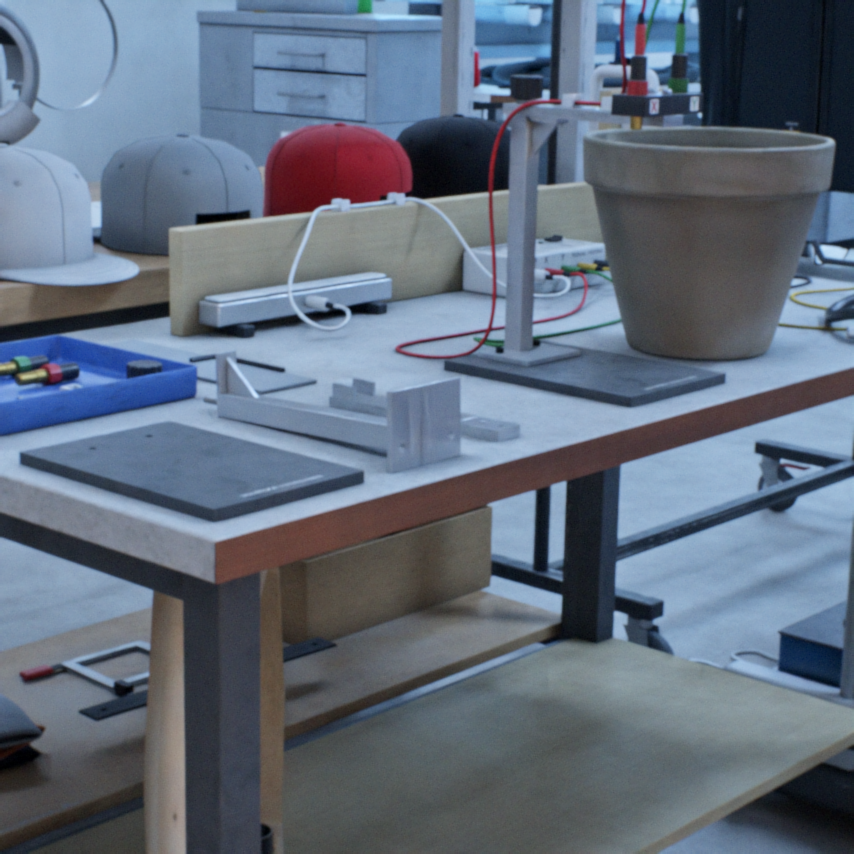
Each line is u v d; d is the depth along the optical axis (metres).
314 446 1.529
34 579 3.723
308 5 5.663
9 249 1.997
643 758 2.286
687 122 7.463
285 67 5.552
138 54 6.772
